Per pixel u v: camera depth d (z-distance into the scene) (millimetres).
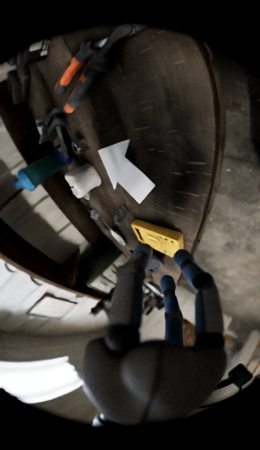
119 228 451
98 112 120
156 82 53
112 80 69
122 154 157
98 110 117
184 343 1707
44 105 179
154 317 2463
